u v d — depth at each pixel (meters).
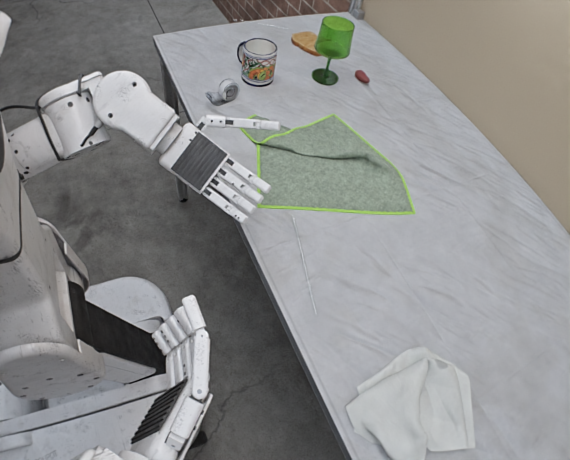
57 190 1.643
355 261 0.663
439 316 0.616
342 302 0.618
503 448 0.499
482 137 0.894
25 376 0.457
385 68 1.018
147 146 0.502
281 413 1.221
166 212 1.625
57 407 0.829
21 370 0.434
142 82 0.482
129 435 0.820
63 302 0.543
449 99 1.056
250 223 0.688
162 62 0.984
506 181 0.815
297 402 1.245
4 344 0.407
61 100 0.476
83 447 0.792
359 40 1.094
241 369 1.293
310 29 1.102
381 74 0.998
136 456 0.280
